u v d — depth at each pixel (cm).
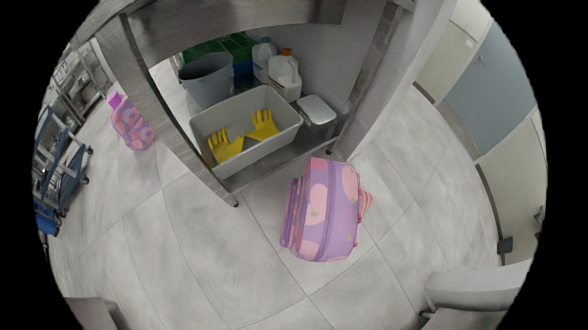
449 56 80.8
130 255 57.8
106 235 57.6
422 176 95.0
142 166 82.4
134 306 42.5
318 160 47.0
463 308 26.8
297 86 73.9
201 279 61.8
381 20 25.1
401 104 127.1
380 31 28.3
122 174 78.0
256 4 22.6
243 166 63.5
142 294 49.0
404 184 91.0
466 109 97.5
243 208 78.8
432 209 84.9
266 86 68.2
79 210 55.3
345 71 57.6
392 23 23.5
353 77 56.2
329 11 31.2
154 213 71.8
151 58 19.9
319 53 62.6
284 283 65.5
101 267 45.1
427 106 137.4
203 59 63.7
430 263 69.1
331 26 46.3
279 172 88.0
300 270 68.7
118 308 35.4
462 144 122.3
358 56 47.3
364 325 55.0
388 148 101.3
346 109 61.7
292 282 66.0
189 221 73.1
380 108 53.7
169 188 78.9
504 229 61.8
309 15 31.1
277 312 58.7
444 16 12.3
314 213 38.6
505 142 54.4
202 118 61.8
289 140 68.6
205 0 15.8
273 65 65.8
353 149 81.7
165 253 63.9
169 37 18.9
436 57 98.0
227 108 66.4
